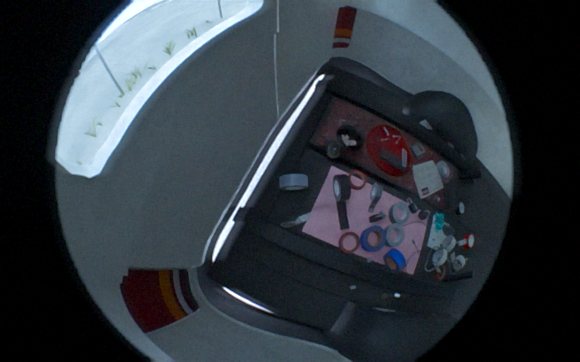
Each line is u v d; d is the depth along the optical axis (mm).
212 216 702
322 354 512
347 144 1002
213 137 508
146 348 126
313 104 1166
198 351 282
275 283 777
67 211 92
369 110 1157
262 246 843
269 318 770
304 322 686
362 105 1155
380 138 1074
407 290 672
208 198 621
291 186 848
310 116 1124
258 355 401
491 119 742
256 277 788
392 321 497
